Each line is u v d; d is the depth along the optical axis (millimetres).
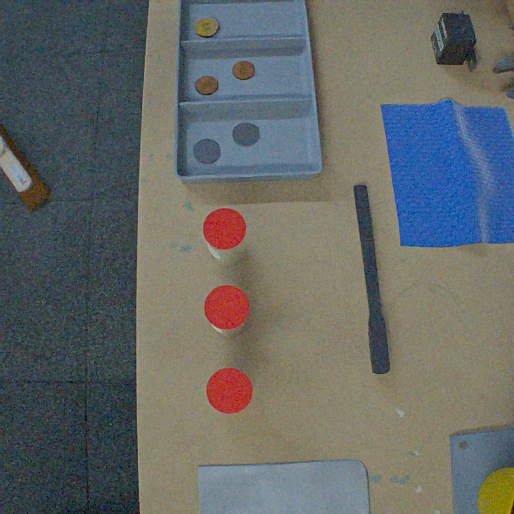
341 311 445
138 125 1487
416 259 458
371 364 426
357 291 450
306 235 463
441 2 538
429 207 470
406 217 468
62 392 1286
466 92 506
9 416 1265
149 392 425
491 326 443
